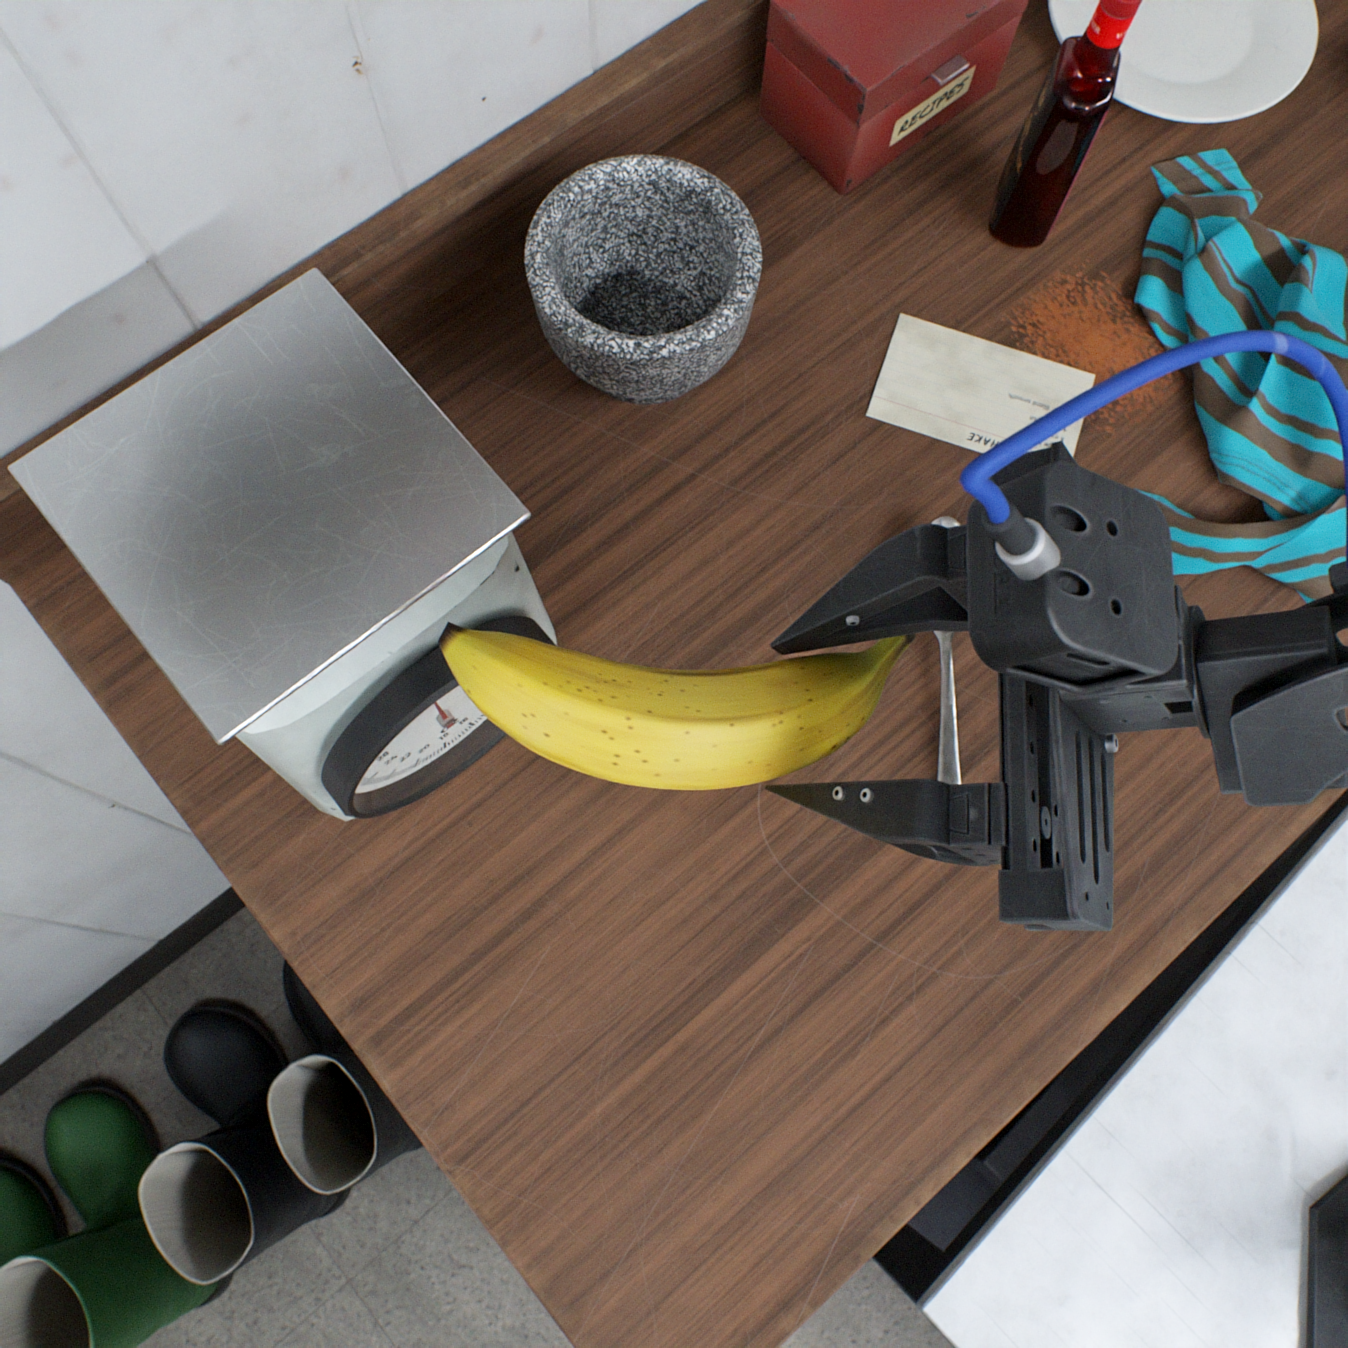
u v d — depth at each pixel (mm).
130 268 582
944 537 386
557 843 638
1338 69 810
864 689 425
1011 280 751
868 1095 607
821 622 414
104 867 1106
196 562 465
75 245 550
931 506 704
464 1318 1356
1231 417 703
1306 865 781
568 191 647
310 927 620
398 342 721
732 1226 587
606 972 620
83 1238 1132
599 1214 586
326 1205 1305
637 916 629
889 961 627
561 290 680
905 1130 603
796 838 644
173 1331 1341
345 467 479
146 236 573
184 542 467
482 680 388
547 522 691
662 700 397
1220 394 716
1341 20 822
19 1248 1294
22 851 972
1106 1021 623
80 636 661
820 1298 579
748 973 622
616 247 700
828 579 688
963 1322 694
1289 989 757
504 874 632
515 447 704
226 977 1452
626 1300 576
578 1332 571
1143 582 284
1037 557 258
